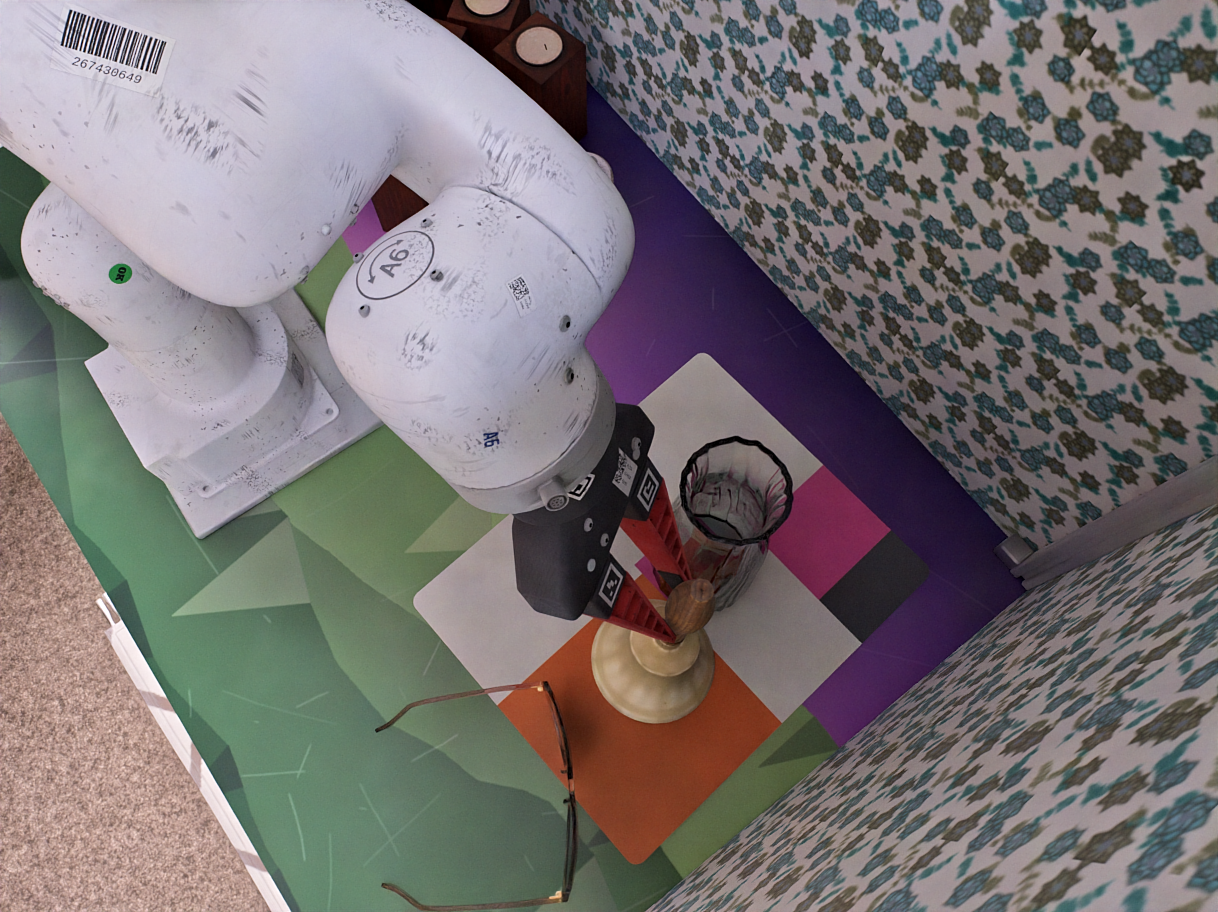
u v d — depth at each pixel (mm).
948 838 335
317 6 310
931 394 744
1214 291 471
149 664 746
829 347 832
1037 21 464
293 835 703
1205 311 482
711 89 749
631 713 624
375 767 719
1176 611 388
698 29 715
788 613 752
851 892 361
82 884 1423
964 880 288
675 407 811
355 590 764
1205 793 226
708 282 854
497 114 330
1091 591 560
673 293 851
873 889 344
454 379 314
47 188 554
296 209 312
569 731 723
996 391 671
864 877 366
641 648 592
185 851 1437
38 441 809
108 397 728
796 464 793
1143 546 570
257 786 715
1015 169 533
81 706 1509
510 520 779
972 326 650
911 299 691
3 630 1550
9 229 879
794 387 820
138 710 1507
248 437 743
